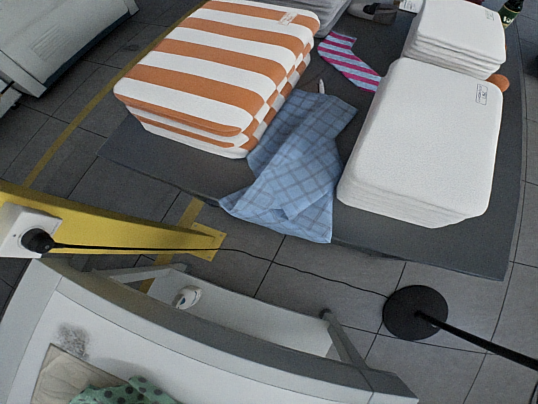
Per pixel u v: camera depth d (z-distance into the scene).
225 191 0.538
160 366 0.372
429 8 0.611
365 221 0.518
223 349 0.403
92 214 0.459
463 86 0.488
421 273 1.259
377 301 1.193
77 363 0.353
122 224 0.557
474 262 0.480
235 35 0.515
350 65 0.702
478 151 0.424
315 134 0.575
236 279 1.228
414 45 0.603
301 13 0.555
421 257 0.486
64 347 0.367
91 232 0.466
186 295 0.881
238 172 0.558
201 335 0.434
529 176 1.530
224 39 0.508
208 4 0.569
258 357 0.412
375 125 0.442
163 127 0.517
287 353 0.470
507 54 0.776
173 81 0.449
